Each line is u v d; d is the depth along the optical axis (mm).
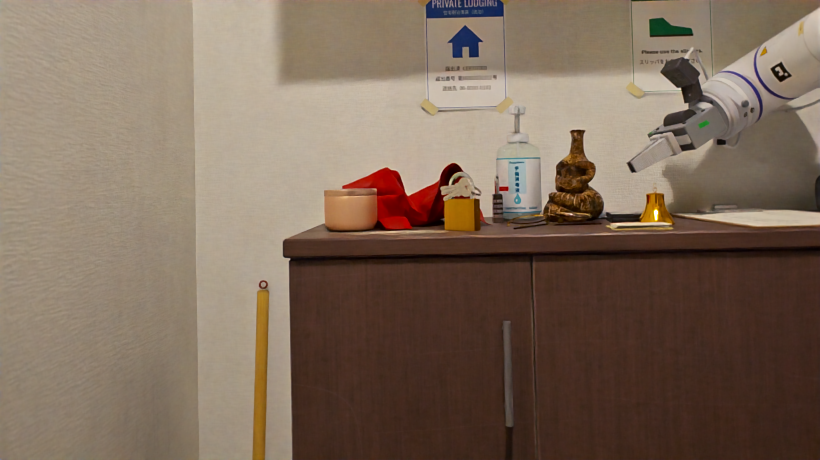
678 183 1264
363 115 1286
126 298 1008
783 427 895
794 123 1260
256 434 1214
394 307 915
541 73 1278
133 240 1035
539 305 909
